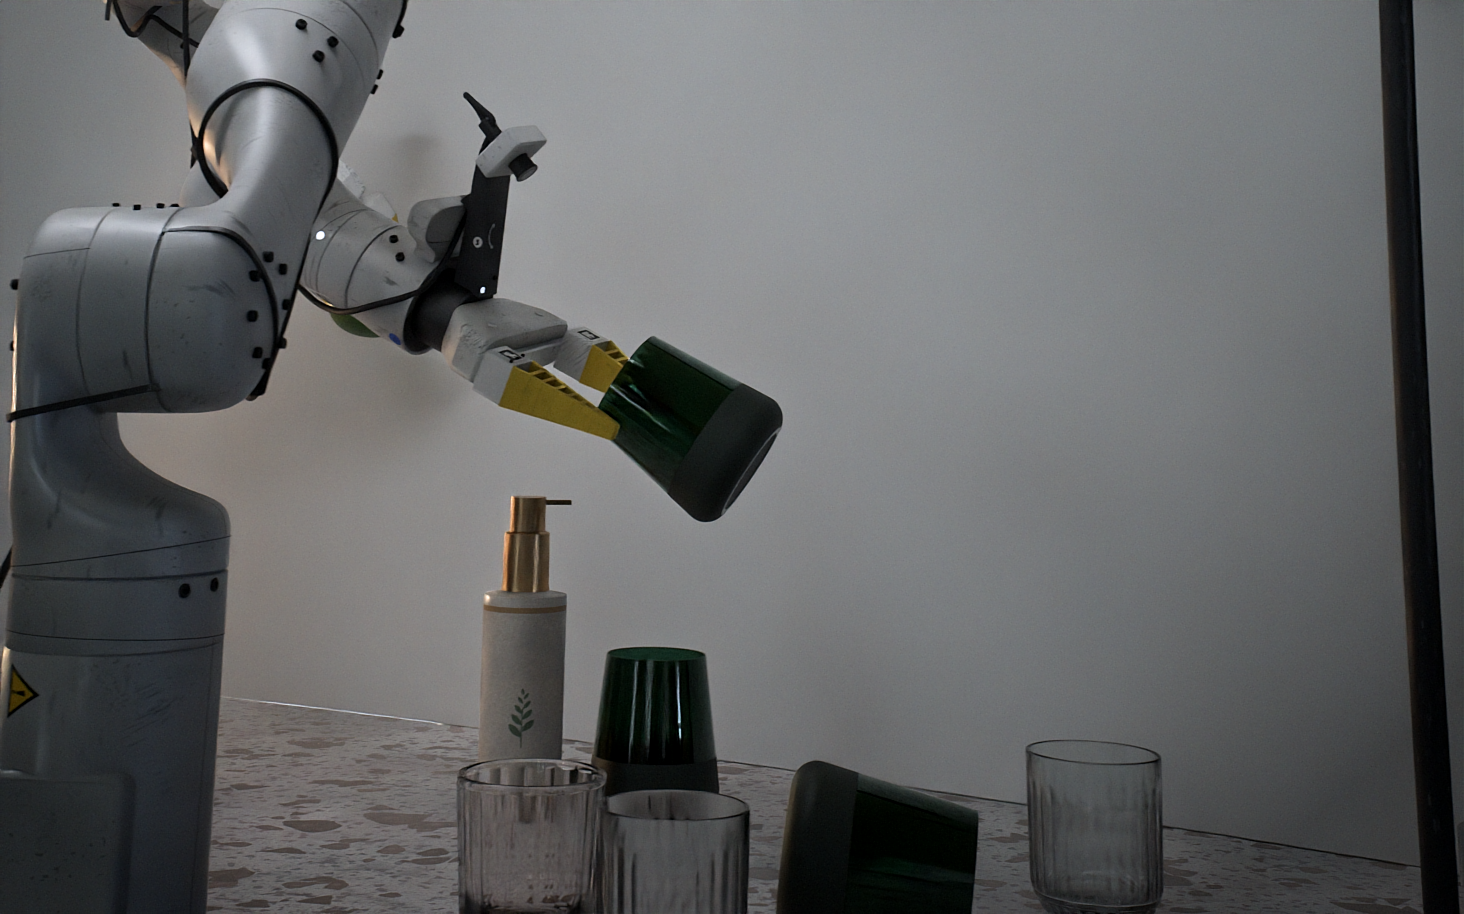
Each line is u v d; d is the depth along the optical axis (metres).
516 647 1.464
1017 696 1.595
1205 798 1.516
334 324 1.986
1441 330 1.474
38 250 0.982
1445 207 1.484
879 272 1.700
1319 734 1.482
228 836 1.438
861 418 1.691
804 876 1.168
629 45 1.856
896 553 1.660
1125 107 1.612
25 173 2.230
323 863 1.365
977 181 1.666
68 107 2.211
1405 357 1.250
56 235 0.987
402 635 1.896
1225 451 1.539
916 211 1.690
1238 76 1.570
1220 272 1.558
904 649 1.646
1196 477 1.547
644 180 1.828
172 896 0.948
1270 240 1.542
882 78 1.722
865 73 1.731
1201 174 1.575
